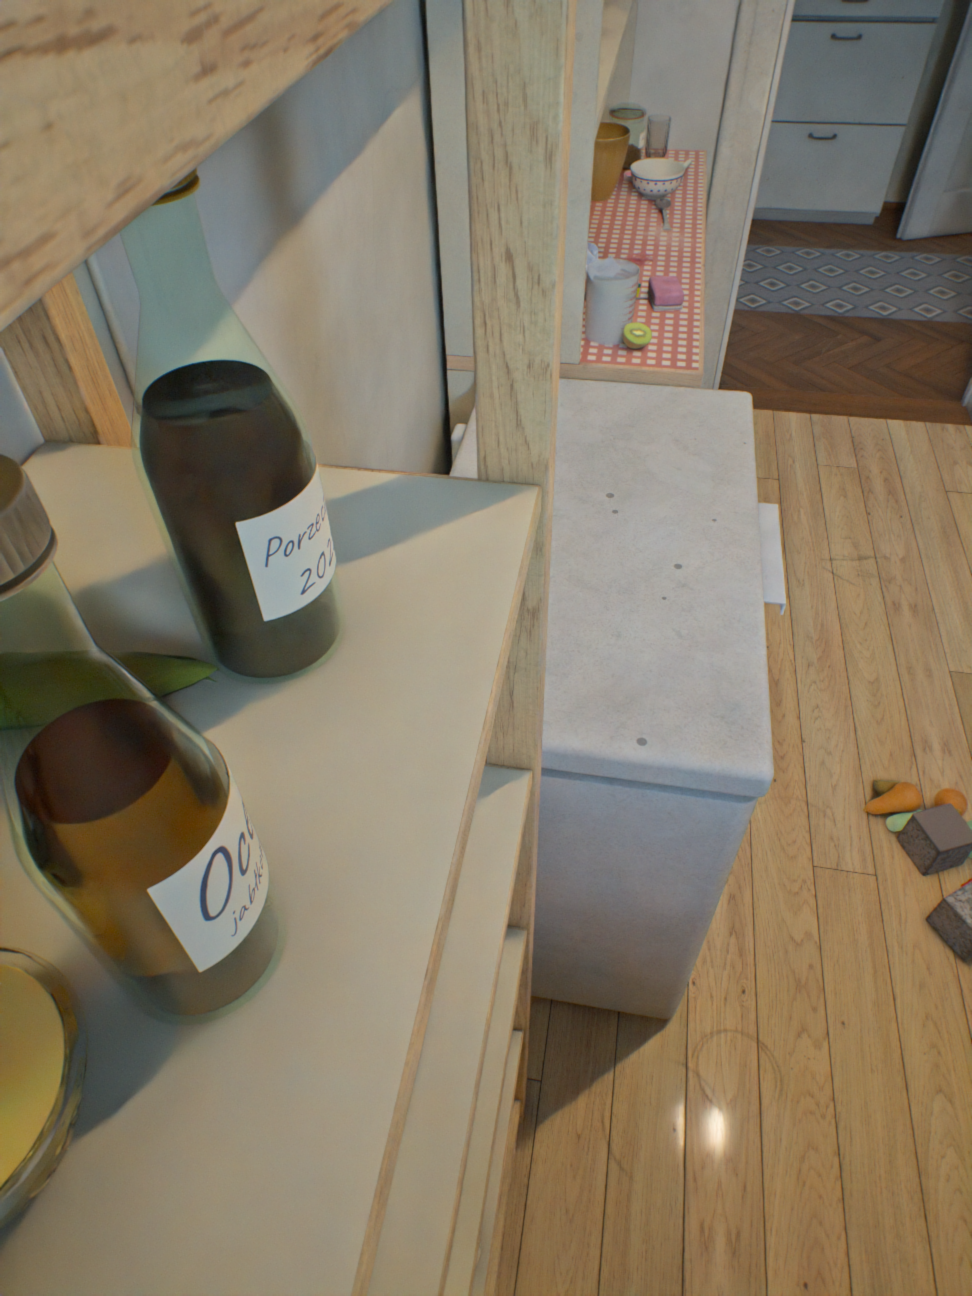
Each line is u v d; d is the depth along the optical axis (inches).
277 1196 10.53
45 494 20.59
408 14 51.07
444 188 58.94
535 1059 63.44
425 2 54.18
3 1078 10.03
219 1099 11.30
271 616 14.87
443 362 70.95
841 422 120.97
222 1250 10.16
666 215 85.70
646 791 43.05
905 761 81.08
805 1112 60.67
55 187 2.78
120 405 22.66
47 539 7.17
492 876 26.35
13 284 2.65
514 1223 56.48
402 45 50.63
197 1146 10.92
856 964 67.84
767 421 121.54
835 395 125.53
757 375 130.30
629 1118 60.62
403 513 19.80
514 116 14.99
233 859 10.25
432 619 17.39
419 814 14.23
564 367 66.93
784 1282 54.07
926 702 85.93
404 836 13.95
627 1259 55.03
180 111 3.44
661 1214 56.66
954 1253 54.93
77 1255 10.16
